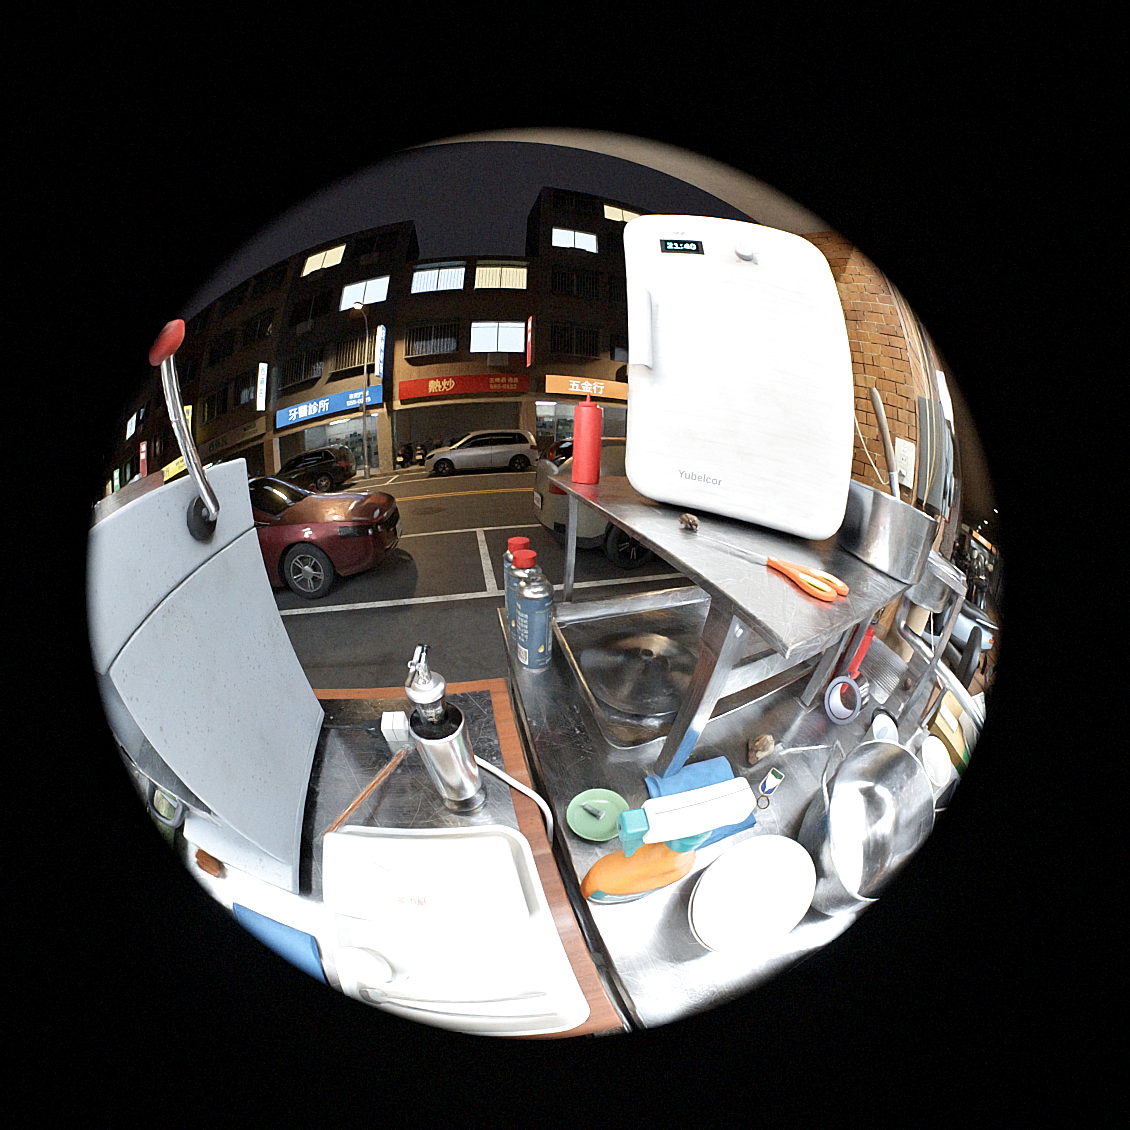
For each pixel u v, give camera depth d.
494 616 2.716
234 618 0.229
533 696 0.578
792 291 0.201
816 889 0.126
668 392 0.390
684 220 0.210
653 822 0.133
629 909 0.223
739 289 0.250
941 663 0.272
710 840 0.295
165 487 0.108
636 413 0.428
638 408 0.424
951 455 0.383
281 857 0.157
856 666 0.463
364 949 0.088
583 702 0.565
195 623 0.160
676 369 0.368
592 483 0.641
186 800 0.084
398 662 2.128
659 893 0.238
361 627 2.473
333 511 2.877
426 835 0.267
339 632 2.382
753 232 0.162
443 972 0.111
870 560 0.312
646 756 0.451
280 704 0.295
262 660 0.276
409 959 0.118
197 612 0.165
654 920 0.201
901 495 0.580
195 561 0.165
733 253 0.213
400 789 0.343
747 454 0.368
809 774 0.347
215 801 0.109
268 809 0.185
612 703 0.548
